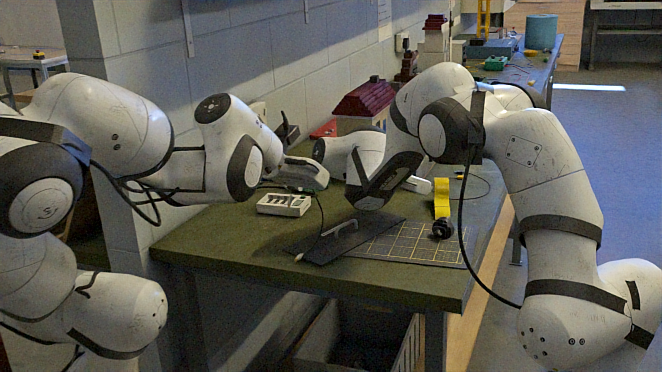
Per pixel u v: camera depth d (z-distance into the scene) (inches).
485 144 35.06
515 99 36.69
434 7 150.01
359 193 48.95
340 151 51.24
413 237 55.83
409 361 76.59
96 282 34.82
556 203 32.14
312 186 45.75
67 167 25.27
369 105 67.33
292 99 81.98
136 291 34.30
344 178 53.14
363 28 104.79
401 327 82.84
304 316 93.09
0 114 25.80
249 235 58.18
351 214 61.65
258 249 55.33
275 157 43.19
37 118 26.69
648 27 293.48
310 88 87.00
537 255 32.80
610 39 306.98
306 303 93.32
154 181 38.06
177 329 62.52
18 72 358.47
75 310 34.06
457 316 91.90
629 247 125.78
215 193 38.68
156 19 54.83
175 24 57.40
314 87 88.25
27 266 28.50
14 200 23.75
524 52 140.76
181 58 58.75
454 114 34.90
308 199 63.02
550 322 30.30
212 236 58.35
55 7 239.14
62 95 26.87
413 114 40.91
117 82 51.05
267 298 80.85
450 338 86.85
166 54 56.61
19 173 23.68
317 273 50.71
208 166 38.44
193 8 59.74
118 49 50.78
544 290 31.45
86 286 33.68
